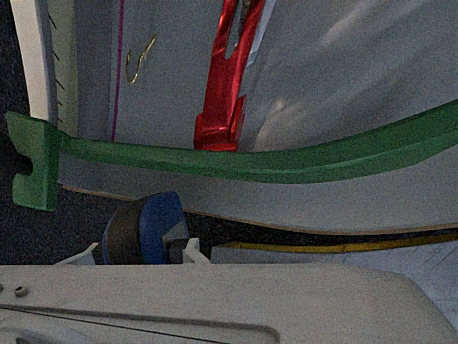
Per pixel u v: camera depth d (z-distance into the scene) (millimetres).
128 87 289
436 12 224
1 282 134
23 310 113
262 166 187
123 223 145
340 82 234
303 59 238
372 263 388
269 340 71
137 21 277
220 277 95
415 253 377
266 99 247
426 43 225
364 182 238
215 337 77
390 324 65
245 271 94
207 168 204
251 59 245
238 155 191
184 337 79
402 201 236
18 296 117
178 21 264
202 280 96
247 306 80
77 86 255
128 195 324
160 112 281
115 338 86
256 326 74
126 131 301
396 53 228
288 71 241
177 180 293
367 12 230
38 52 226
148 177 306
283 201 257
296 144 244
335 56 234
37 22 222
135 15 277
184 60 265
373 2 229
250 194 267
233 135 221
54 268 133
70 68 246
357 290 75
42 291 117
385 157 172
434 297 385
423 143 168
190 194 292
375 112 231
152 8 271
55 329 73
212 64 211
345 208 244
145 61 278
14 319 79
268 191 260
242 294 85
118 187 326
